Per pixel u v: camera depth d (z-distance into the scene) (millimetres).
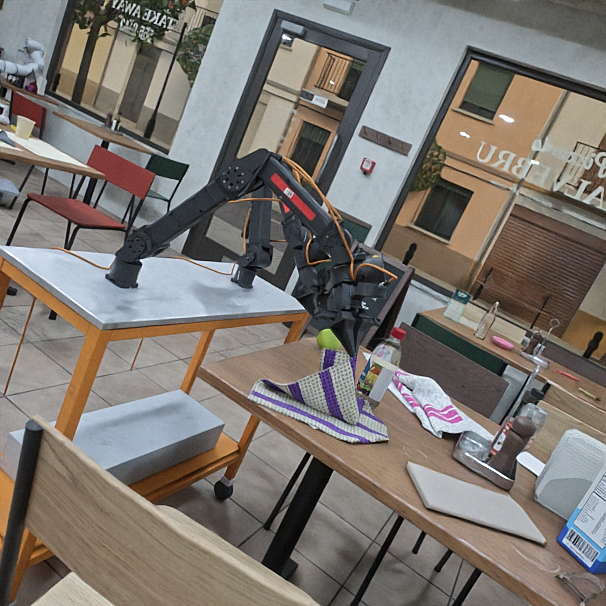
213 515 1814
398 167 4047
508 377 3778
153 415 1626
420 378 1415
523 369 2638
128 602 610
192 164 4849
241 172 1079
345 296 1088
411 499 921
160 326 1118
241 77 4592
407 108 3998
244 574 536
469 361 1972
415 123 3978
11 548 675
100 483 579
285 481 2190
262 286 1732
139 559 584
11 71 4563
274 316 1546
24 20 5689
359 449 1015
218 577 549
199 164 4817
